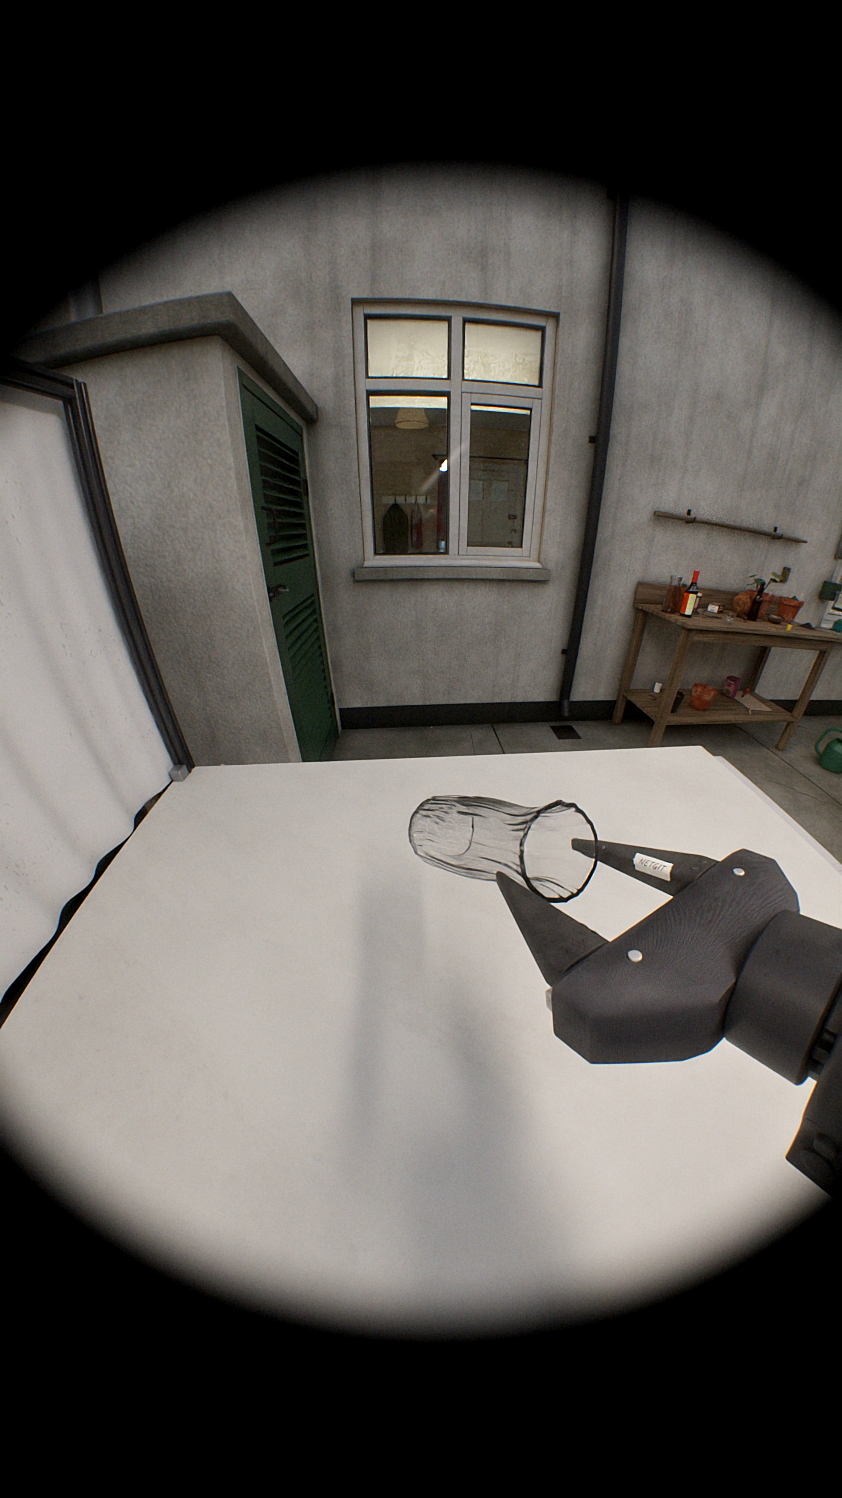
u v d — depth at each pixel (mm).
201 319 634
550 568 2040
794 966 101
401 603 2074
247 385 891
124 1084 296
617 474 1782
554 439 1676
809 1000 92
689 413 1612
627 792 745
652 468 1769
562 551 1993
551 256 1205
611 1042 117
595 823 667
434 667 2304
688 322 1361
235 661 1164
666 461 1750
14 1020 322
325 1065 341
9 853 388
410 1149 280
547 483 1803
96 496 477
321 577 1949
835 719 2788
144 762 678
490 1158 274
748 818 669
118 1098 284
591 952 153
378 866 581
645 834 640
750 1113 280
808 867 553
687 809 697
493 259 1209
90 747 538
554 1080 331
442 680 2356
